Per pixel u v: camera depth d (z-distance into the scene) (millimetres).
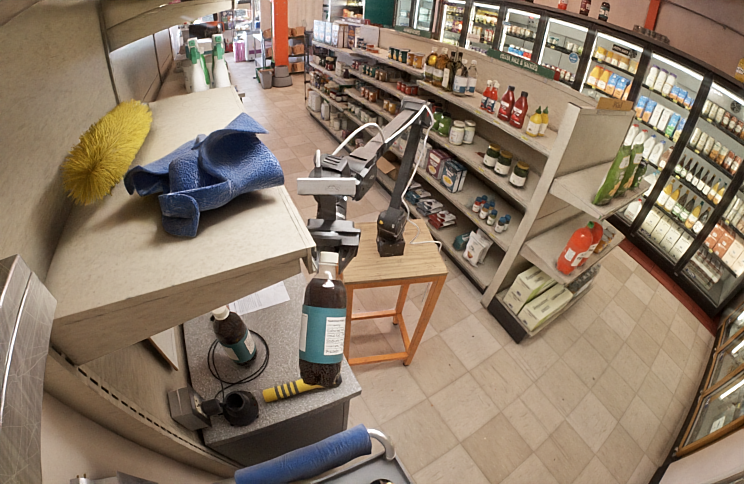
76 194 264
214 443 563
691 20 1598
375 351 1720
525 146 1837
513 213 1999
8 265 76
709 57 1592
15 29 175
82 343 230
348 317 1214
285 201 350
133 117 388
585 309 1969
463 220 2457
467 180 2283
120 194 347
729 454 530
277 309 861
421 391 1539
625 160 1008
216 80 747
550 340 1778
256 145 341
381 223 1067
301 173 3140
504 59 1737
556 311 1739
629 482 983
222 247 288
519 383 1559
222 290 280
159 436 385
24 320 75
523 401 1471
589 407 1393
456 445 1303
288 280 945
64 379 224
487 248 2002
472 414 1431
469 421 1401
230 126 319
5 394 51
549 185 1324
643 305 1979
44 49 251
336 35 3119
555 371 1603
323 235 529
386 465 596
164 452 434
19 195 210
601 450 1175
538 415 1397
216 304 287
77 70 369
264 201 347
